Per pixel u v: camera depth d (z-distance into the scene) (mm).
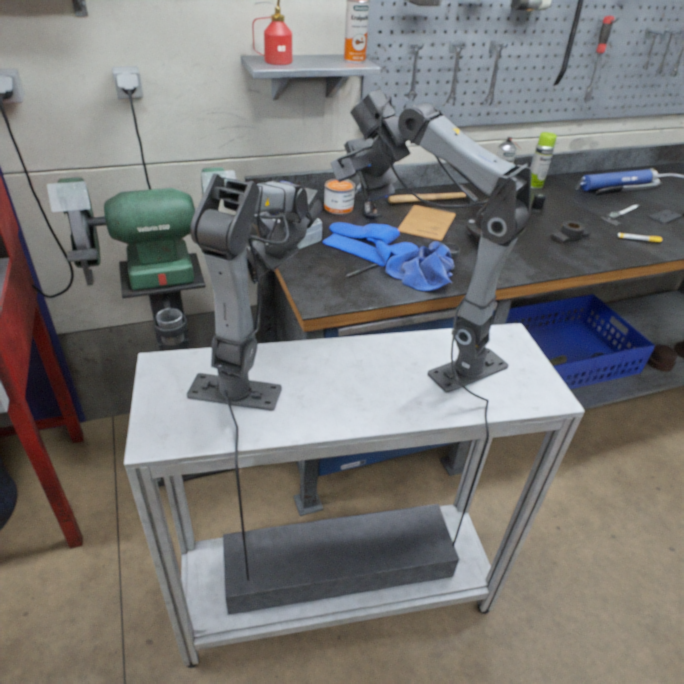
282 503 2055
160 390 1184
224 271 979
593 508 2119
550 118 2147
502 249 1059
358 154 1194
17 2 1420
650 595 1861
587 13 1937
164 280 1638
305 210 1183
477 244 1802
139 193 1551
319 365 1276
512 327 1436
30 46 1484
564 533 2026
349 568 1605
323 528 1701
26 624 1673
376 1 1687
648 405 2583
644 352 2376
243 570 1581
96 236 1623
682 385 2454
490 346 1369
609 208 2083
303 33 1688
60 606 1720
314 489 1979
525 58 1961
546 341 2602
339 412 1165
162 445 1069
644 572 1924
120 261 1761
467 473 1784
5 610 1701
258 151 1861
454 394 1228
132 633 1671
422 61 1845
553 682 1634
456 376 1161
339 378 1246
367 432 1126
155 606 1737
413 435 1146
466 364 1243
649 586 1885
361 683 1602
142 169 1772
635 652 1714
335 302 1500
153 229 1556
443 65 1877
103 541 1896
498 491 2154
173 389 1189
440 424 1155
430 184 2140
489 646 1702
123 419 2327
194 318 2179
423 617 1759
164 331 1574
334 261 1666
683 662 1699
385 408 1182
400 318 1568
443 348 1352
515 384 1265
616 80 2142
